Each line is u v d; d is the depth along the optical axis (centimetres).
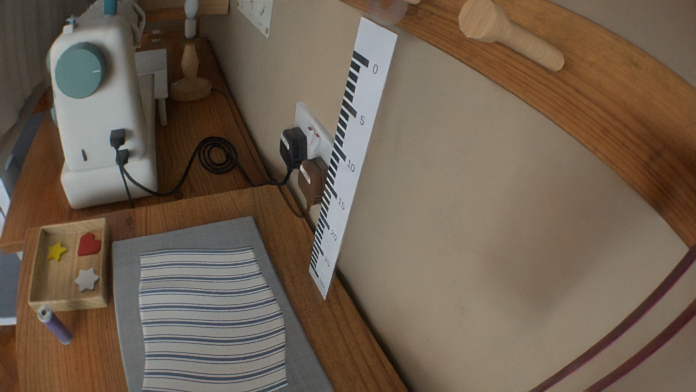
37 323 24.4
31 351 21.4
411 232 29.2
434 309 27.8
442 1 18.4
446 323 26.6
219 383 26.8
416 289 29.8
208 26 123.5
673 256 10.4
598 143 12.1
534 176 17.8
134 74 41.2
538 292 18.3
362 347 34.4
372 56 21.7
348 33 32.4
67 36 29.0
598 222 14.4
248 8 63.6
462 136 22.3
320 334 34.8
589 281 15.1
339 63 35.0
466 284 24.0
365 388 30.6
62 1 67.5
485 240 21.9
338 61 35.2
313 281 40.2
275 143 59.2
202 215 44.5
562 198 16.3
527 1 13.5
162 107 65.0
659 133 9.4
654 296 7.8
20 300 25.2
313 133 41.2
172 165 58.6
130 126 41.3
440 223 25.7
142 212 42.2
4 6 31.8
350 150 26.4
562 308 16.7
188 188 54.9
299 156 43.9
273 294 36.2
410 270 30.2
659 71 8.7
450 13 18.1
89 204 44.4
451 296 25.7
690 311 6.3
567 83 12.9
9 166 81.7
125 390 23.7
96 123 37.8
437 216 25.9
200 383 26.2
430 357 29.2
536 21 13.4
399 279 32.0
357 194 36.4
